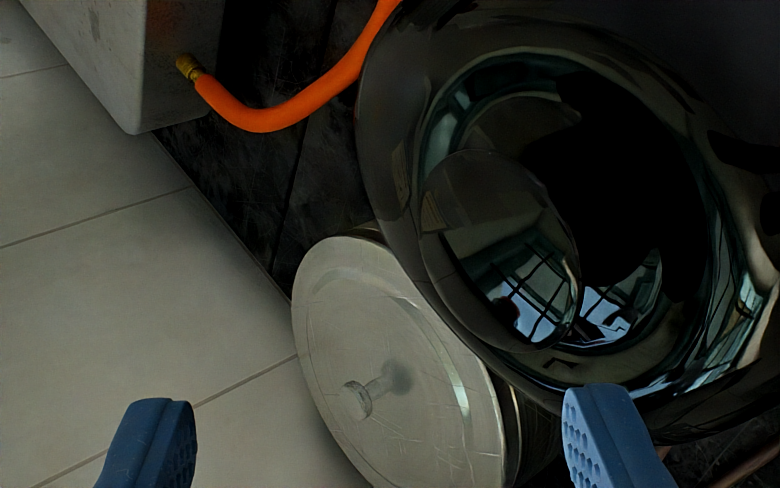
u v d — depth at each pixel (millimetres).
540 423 448
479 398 428
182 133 732
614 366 242
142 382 595
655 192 213
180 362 615
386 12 460
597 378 248
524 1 223
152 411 148
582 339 250
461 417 441
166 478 137
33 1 659
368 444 525
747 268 198
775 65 181
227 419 593
